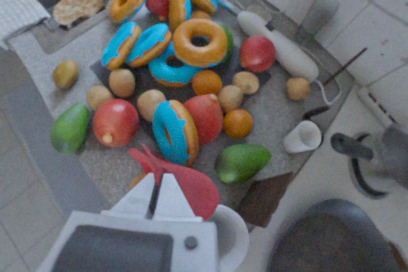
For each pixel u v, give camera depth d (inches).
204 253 2.97
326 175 13.76
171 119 9.44
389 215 13.33
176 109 9.78
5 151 42.22
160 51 12.37
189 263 2.81
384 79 15.12
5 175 40.40
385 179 11.66
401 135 13.20
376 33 13.50
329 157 14.29
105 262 2.07
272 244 11.69
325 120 15.17
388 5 12.13
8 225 37.14
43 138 44.85
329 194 13.29
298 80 14.25
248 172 10.86
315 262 11.06
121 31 12.49
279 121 14.48
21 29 14.24
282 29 18.11
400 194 14.12
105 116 9.94
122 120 10.21
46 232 37.92
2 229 36.78
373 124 16.21
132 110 10.99
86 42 14.70
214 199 7.97
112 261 2.09
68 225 3.19
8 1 14.81
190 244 3.05
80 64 13.94
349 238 11.85
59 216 39.72
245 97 14.68
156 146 12.70
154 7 14.86
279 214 12.40
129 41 11.48
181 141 9.39
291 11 18.24
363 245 11.39
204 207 7.54
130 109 10.84
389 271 10.35
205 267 2.75
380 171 11.82
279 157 13.55
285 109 14.91
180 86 13.75
